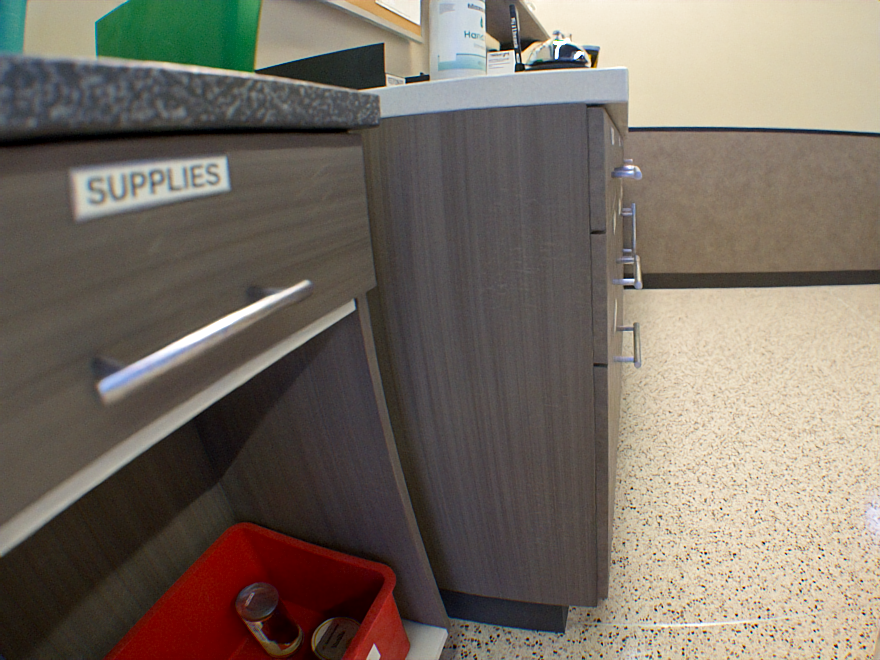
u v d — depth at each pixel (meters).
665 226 2.607
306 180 0.335
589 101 0.466
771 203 2.511
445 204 0.505
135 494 0.389
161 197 0.194
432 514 0.611
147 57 0.294
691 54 2.392
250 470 0.529
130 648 0.259
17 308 0.105
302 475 0.512
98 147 0.150
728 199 2.535
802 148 2.425
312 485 0.514
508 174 0.490
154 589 0.365
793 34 2.297
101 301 0.154
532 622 0.651
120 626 0.285
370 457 0.486
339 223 0.384
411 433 0.579
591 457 0.555
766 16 2.295
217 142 0.237
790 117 2.401
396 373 0.560
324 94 0.322
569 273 0.506
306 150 0.333
